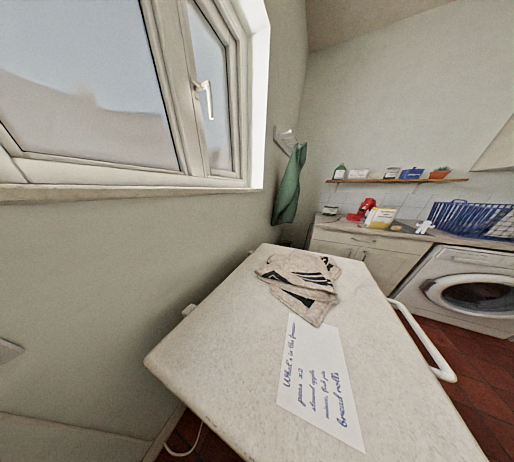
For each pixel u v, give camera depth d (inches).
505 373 27.42
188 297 17.39
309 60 40.16
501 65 29.16
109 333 10.31
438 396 7.73
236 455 18.57
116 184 11.40
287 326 11.52
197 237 16.33
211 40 17.54
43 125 8.62
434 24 30.12
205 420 6.93
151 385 15.27
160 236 12.14
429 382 8.29
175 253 14.02
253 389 7.89
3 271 6.02
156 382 15.84
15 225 6.02
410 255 33.61
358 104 40.12
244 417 6.92
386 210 32.10
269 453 5.99
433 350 10.42
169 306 14.94
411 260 34.01
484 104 31.98
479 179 37.24
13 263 6.19
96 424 11.00
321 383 8.17
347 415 7.03
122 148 12.17
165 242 12.72
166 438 19.31
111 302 9.96
